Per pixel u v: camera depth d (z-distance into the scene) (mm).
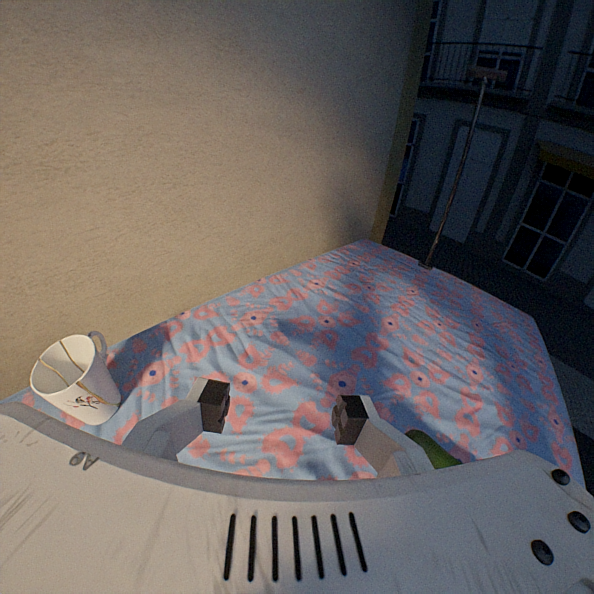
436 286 637
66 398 155
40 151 177
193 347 345
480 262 3845
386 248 879
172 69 243
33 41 99
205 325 393
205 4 199
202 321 400
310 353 364
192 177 388
